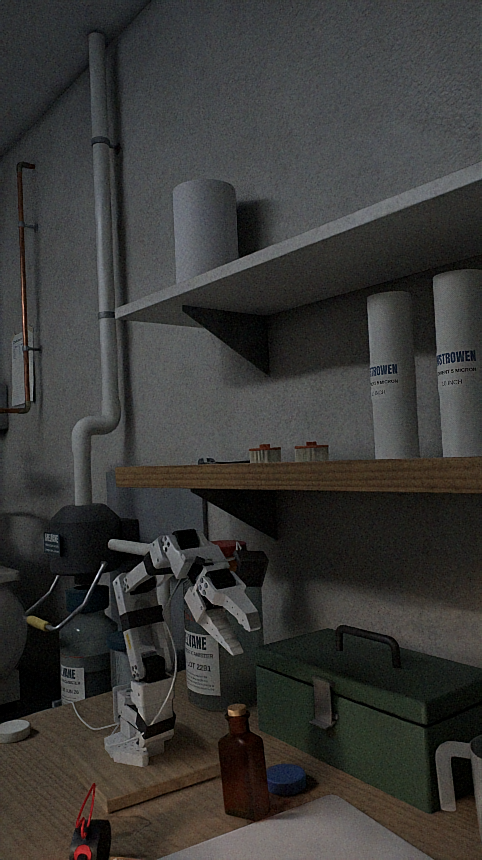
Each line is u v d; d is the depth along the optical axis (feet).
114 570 5.275
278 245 3.005
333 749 2.968
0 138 7.428
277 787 2.751
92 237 6.141
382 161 3.568
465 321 2.708
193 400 4.944
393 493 3.544
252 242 4.400
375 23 3.590
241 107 4.466
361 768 2.833
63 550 5.110
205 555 2.679
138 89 5.479
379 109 3.578
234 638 2.513
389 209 2.527
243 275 3.293
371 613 3.671
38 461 7.177
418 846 2.358
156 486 3.753
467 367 2.699
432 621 3.368
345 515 3.807
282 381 4.196
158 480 3.736
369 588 3.680
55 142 6.727
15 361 7.623
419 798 2.588
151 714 2.944
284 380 4.182
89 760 3.024
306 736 3.112
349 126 3.741
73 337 6.477
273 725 3.309
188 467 3.508
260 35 4.308
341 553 3.835
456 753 2.661
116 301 5.814
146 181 5.404
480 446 2.691
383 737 2.731
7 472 7.889
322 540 3.950
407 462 2.433
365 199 3.661
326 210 3.886
